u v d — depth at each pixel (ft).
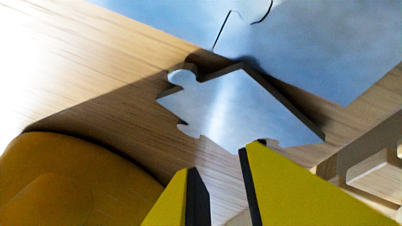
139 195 0.539
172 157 0.509
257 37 0.269
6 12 0.344
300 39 0.259
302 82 0.295
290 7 0.239
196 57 0.320
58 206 0.424
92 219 0.485
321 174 1.208
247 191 0.221
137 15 0.286
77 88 0.426
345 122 0.335
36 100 0.485
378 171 0.900
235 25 0.266
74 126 0.519
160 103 0.377
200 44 0.293
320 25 0.243
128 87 0.392
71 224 0.421
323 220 0.164
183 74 0.319
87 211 0.468
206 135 0.408
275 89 0.311
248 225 2.416
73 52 0.367
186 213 0.228
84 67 0.384
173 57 0.329
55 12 0.324
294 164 0.217
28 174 0.498
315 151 0.390
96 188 0.499
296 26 0.250
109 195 0.506
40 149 0.517
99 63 0.370
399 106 0.299
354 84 0.280
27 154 0.520
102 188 0.503
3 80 0.465
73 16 0.321
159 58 0.336
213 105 0.349
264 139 0.400
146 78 0.368
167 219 0.222
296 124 0.334
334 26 0.241
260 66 0.294
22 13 0.338
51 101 0.474
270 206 0.191
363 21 0.231
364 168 0.940
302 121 0.328
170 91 0.359
